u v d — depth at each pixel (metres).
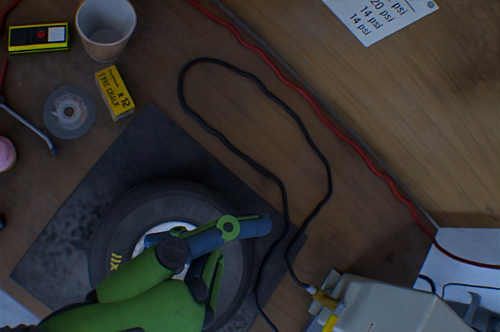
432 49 0.494
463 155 0.627
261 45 0.749
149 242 0.265
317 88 0.770
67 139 0.573
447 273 1.154
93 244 0.482
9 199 0.520
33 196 0.537
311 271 0.721
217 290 0.230
